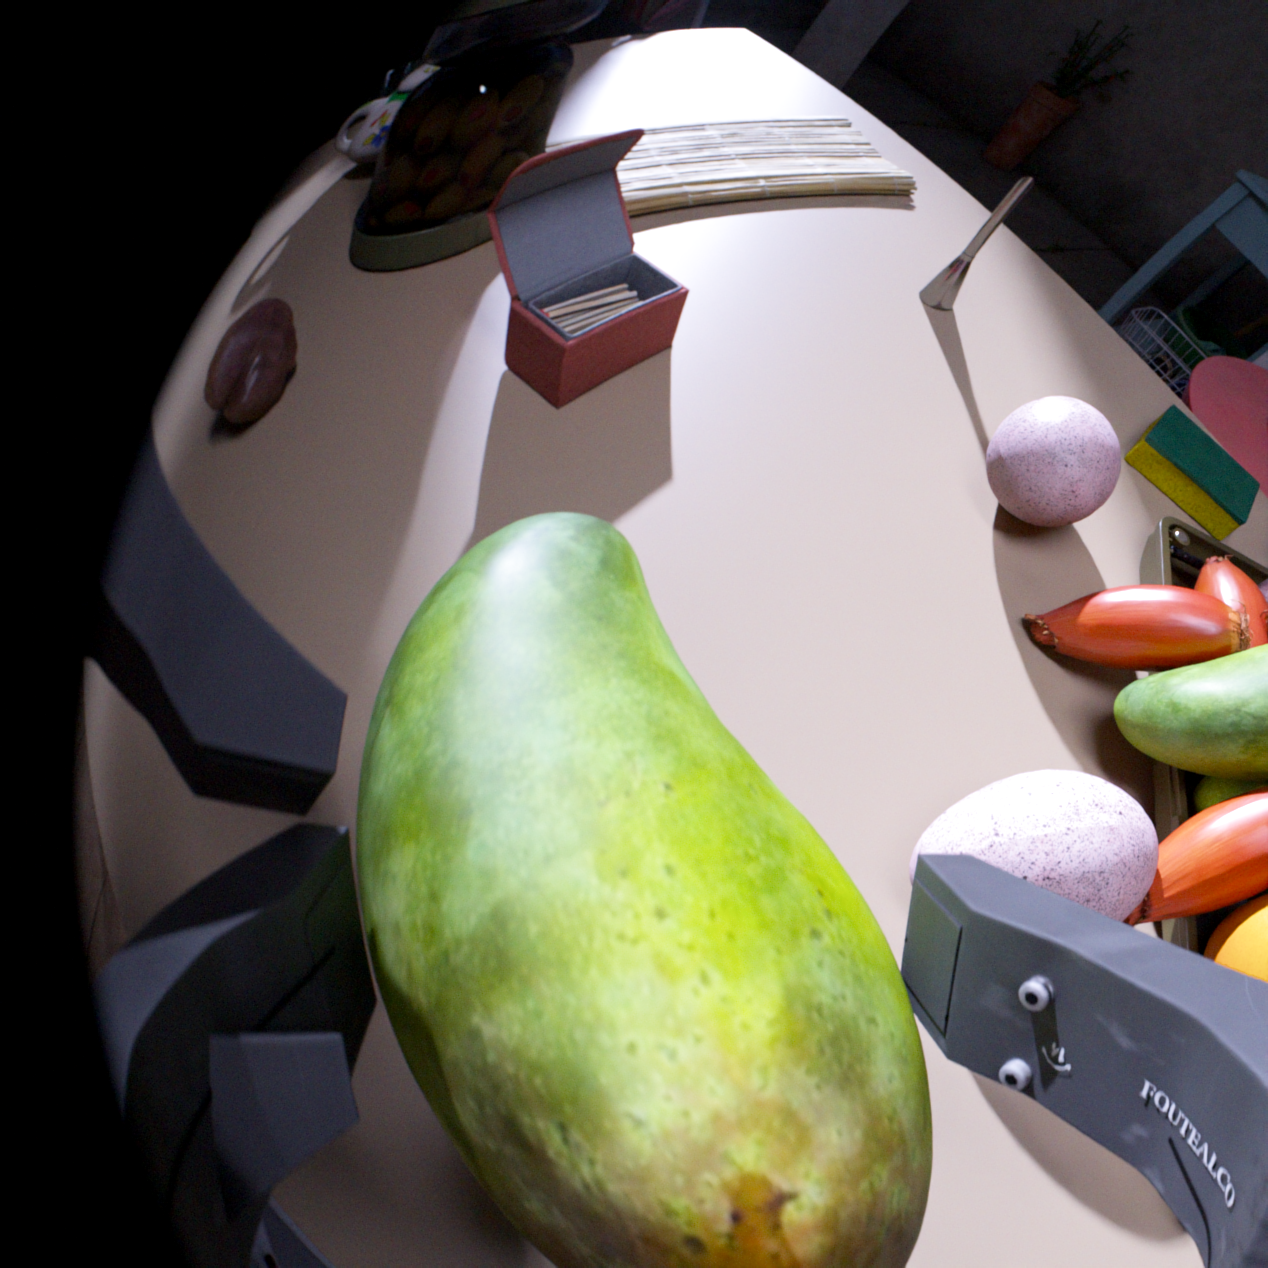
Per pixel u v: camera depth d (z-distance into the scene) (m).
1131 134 1.690
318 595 0.073
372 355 0.071
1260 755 0.240
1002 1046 0.085
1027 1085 0.084
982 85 1.557
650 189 0.156
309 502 0.064
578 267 0.119
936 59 1.447
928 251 0.297
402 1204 0.064
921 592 0.241
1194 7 1.215
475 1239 0.077
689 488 0.180
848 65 0.848
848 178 0.252
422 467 0.102
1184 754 0.245
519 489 0.132
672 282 0.151
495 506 0.125
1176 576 0.350
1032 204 1.817
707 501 0.184
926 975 0.091
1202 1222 0.066
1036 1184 0.199
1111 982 0.077
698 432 0.184
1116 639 0.259
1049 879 0.184
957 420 0.279
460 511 0.115
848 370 0.240
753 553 0.194
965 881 0.091
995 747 0.246
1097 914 0.092
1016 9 1.250
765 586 0.196
